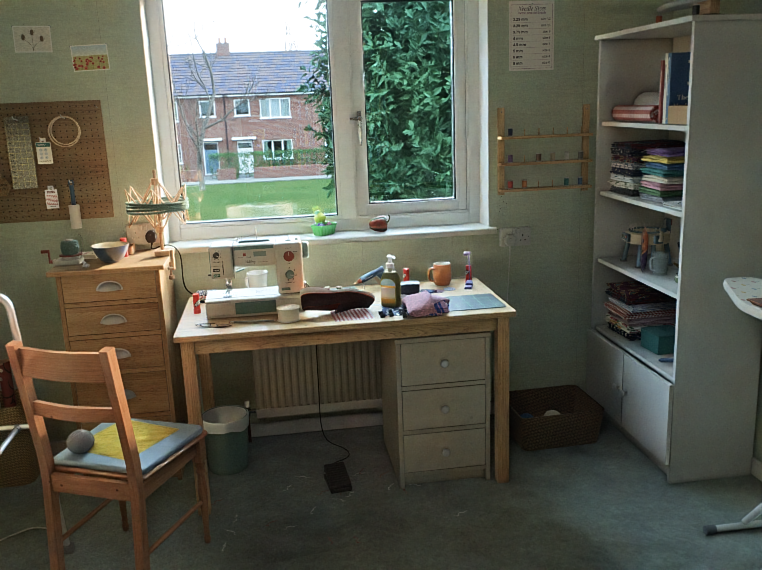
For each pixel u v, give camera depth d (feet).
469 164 12.033
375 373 11.726
